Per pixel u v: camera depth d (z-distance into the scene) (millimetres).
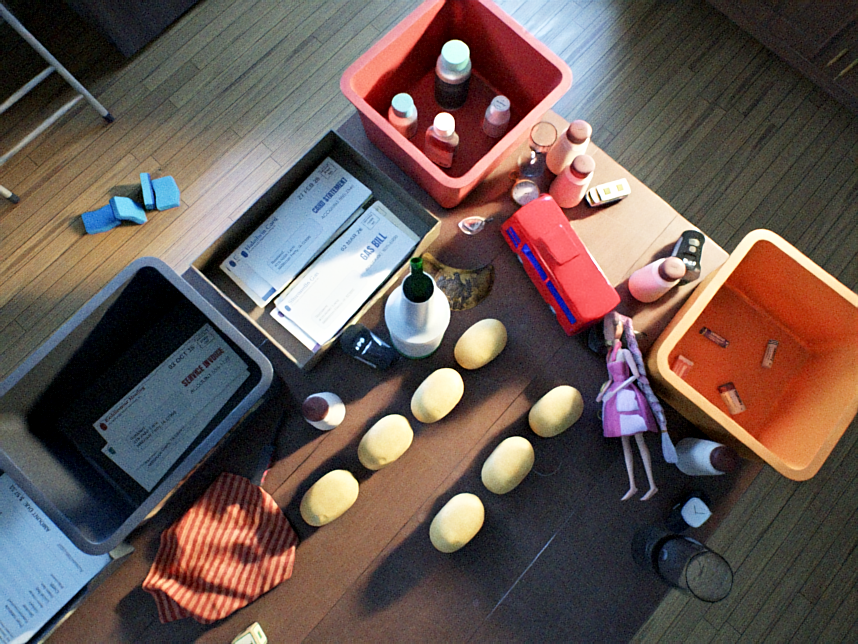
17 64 1848
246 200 1778
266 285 931
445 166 971
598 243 981
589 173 891
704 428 890
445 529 827
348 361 925
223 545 849
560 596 863
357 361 926
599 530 884
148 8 1760
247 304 935
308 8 1926
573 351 941
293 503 877
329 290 931
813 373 907
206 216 1763
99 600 840
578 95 1892
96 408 892
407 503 883
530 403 921
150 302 871
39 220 1742
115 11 1681
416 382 922
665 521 880
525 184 988
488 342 885
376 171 943
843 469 1668
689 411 872
